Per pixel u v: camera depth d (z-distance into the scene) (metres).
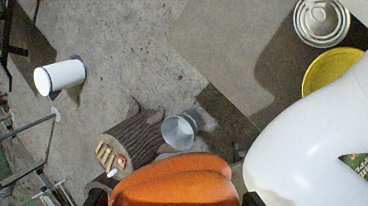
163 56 1.642
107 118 2.202
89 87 2.190
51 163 3.353
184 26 0.469
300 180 0.171
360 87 0.152
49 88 1.817
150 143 1.663
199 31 0.457
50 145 3.135
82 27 1.972
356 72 0.161
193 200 0.108
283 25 0.373
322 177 0.168
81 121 2.463
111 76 1.980
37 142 3.378
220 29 0.434
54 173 3.434
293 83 0.398
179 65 1.601
